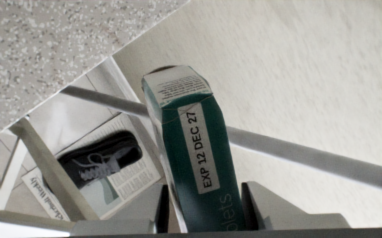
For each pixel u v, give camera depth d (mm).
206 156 136
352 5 382
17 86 397
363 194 577
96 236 107
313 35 451
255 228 143
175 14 699
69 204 770
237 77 661
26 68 397
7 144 1309
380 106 437
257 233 106
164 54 863
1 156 1310
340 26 411
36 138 1057
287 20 471
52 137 1369
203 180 138
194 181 137
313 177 668
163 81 149
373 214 590
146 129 1406
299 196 763
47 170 900
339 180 606
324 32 435
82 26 411
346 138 524
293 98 566
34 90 406
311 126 574
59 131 1375
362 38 398
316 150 465
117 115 1450
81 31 412
